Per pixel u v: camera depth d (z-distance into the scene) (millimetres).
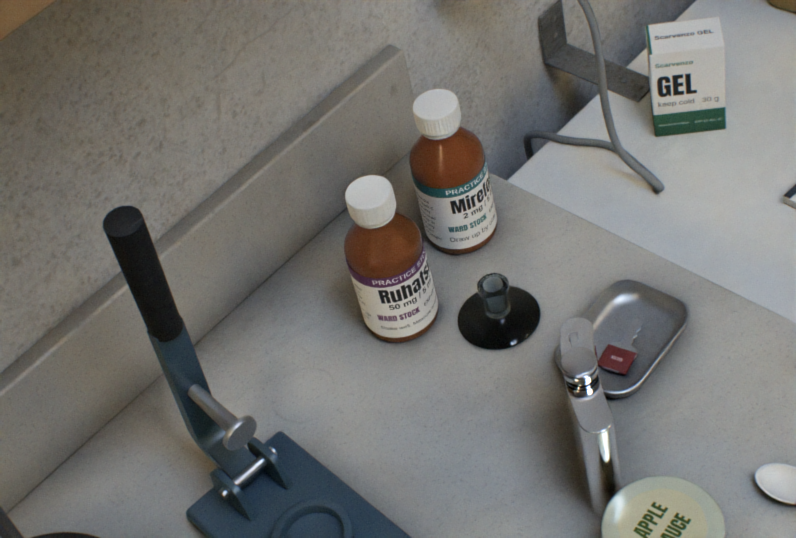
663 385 1033
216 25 1042
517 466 1009
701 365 1039
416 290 1067
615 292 1087
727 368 1033
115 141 1016
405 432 1047
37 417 1043
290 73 1122
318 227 1193
